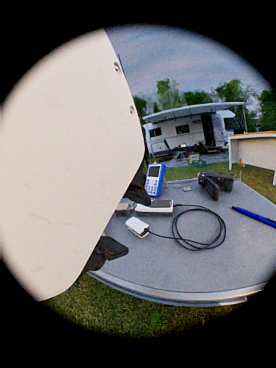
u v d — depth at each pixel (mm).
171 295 76
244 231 122
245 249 91
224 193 269
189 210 249
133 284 102
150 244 179
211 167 2365
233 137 1458
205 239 150
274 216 101
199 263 111
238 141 1554
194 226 193
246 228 125
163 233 201
